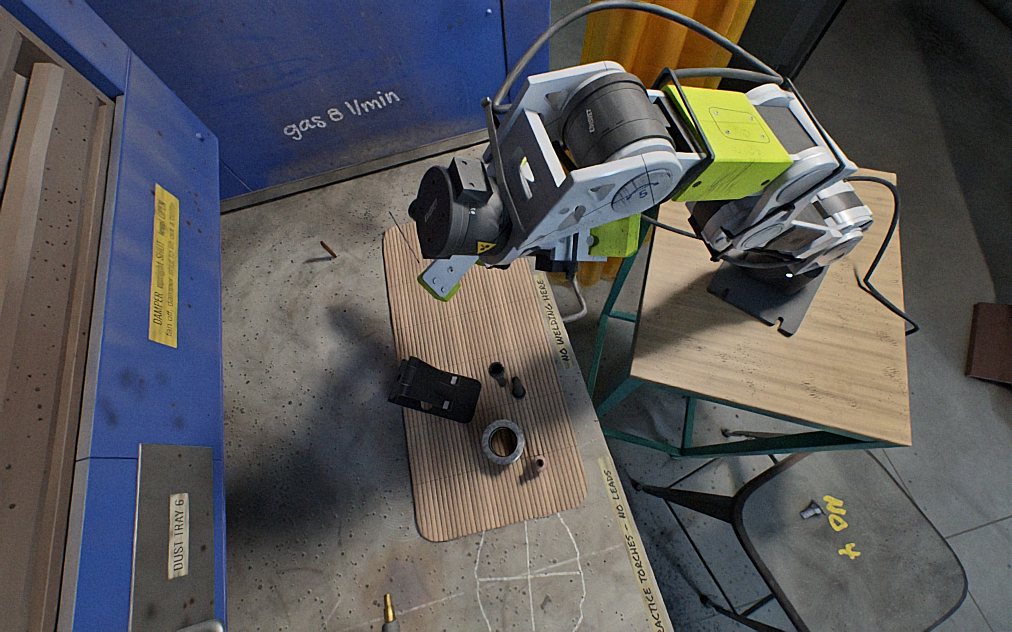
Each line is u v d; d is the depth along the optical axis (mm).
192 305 487
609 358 1538
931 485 1317
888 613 726
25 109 391
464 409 599
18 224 344
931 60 1959
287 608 530
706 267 623
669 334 589
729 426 1422
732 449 944
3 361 304
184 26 511
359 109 679
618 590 514
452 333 649
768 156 264
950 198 1685
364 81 639
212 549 411
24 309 326
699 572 1273
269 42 553
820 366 558
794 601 739
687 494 1021
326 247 684
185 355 454
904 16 2076
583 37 2176
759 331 581
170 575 359
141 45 516
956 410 1393
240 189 759
